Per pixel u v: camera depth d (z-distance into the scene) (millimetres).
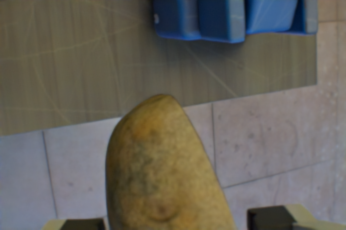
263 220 102
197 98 324
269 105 1274
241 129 1252
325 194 1434
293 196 1379
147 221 90
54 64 280
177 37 264
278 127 1302
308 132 1351
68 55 283
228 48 326
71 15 278
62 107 287
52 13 273
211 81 326
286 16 238
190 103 323
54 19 275
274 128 1297
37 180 1055
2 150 1009
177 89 317
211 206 88
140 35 299
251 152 1281
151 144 95
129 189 94
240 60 332
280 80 350
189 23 253
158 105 102
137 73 303
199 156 91
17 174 1033
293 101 1305
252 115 1257
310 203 1414
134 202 93
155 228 89
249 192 1307
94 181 1113
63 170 1076
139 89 306
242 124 1250
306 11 239
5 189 1028
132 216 93
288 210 108
